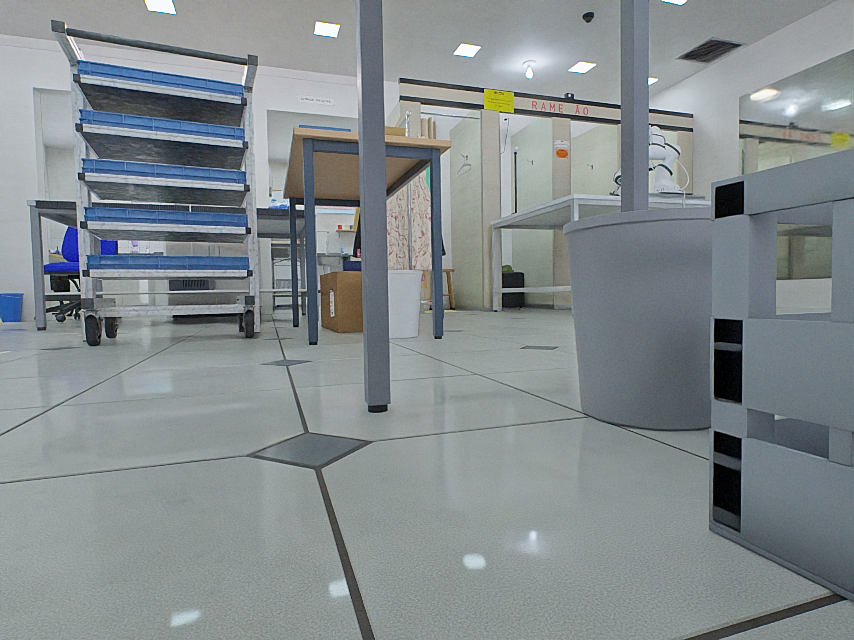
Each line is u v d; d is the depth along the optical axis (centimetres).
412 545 35.3
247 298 206.4
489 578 31.0
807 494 30.1
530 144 540.3
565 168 487.4
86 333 185.9
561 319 314.6
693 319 60.5
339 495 44.3
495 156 463.2
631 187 88.4
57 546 36.1
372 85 72.6
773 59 449.7
